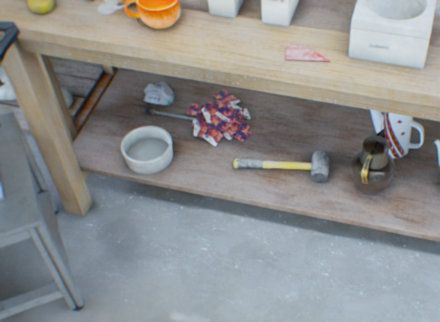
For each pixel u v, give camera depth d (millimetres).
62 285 1912
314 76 1482
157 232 2233
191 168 2163
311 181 2128
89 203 2291
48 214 2110
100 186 2364
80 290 2087
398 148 2159
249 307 2049
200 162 2180
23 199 1727
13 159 1818
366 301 2063
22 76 1778
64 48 1683
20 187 1753
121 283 2104
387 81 1468
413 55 1472
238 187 2111
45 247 1772
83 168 2172
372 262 2156
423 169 2161
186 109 2344
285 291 2086
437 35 1575
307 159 2189
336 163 2178
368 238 2218
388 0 1549
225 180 2130
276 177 2138
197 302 2060
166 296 2074
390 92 1463
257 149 2219
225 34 1577
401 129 2095
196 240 2212
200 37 1569
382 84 1462
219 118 2252
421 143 2133
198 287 2095
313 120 2308
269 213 2286
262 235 2226
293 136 2258
